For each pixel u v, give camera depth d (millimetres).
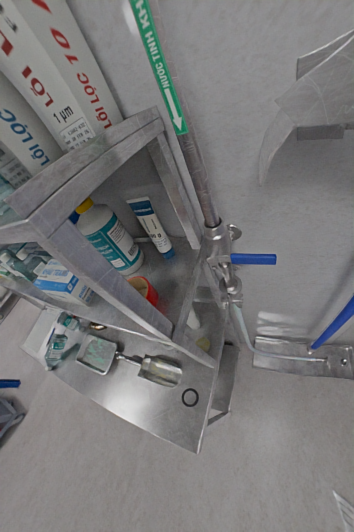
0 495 1177
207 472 922
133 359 681
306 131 250
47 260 612
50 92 190
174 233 546
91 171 167
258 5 166
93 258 179
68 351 835
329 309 662
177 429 511
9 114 198
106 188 469
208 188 265
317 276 526
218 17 177
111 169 192
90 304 472
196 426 505
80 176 156
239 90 235
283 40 178
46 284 441
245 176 351
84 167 161
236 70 214
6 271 677
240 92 237
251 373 1269
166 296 419
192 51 206
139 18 125
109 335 840
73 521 980
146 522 884
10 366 1905
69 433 1259
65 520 995
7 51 172
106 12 197
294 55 184
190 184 399
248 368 1300
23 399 1568
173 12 183
